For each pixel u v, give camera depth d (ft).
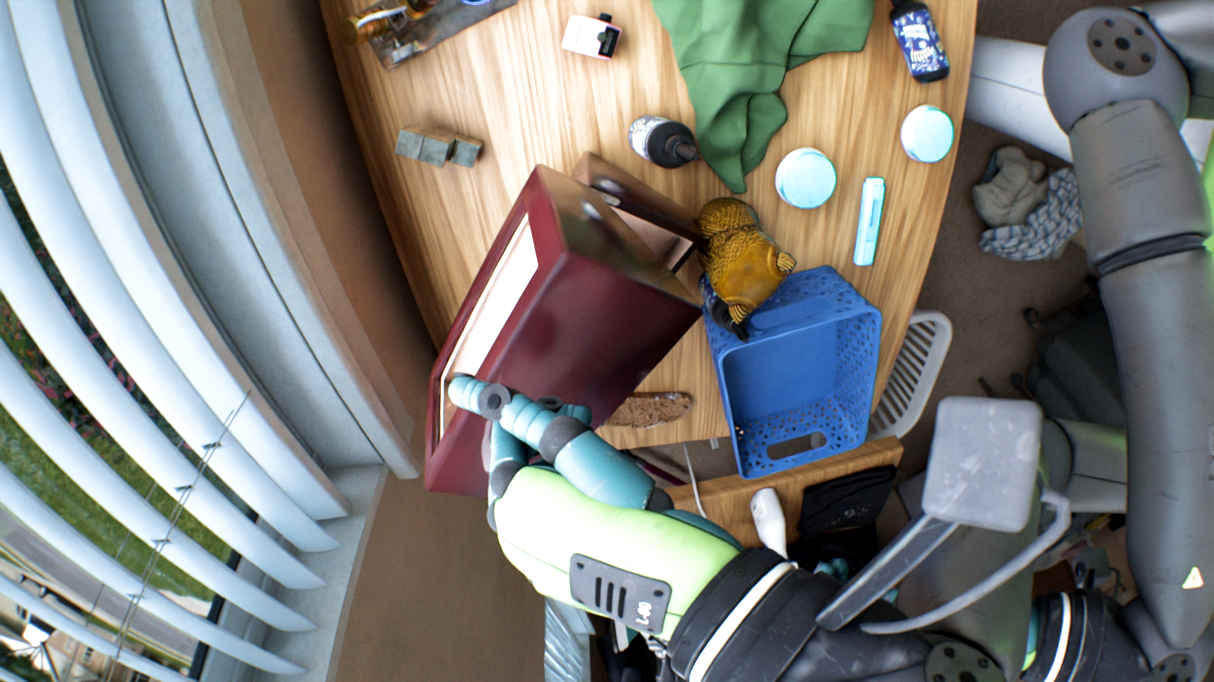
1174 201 0.306
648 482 0.550
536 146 1.387
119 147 0.519
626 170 1.461
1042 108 1.105
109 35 0.474
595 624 7.092
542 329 0.821
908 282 1.800
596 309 0.815
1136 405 0.420
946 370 5.744
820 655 0.341
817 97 1.278
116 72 0.541
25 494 0.327
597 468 0.543
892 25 1.038
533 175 0.984
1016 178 3.299
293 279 1.008
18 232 0.324
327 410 1.335
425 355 2.046
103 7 0.421
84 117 0.424
